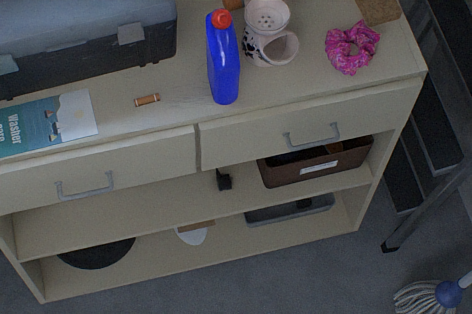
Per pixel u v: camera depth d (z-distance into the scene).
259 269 2.185
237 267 2.187
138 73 1.438
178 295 2.148
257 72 1.442
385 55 1.462
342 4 1.516
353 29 1.463
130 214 1.827
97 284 2.090
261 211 2.188
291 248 2.214
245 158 1.547
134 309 2.129
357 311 2.132
